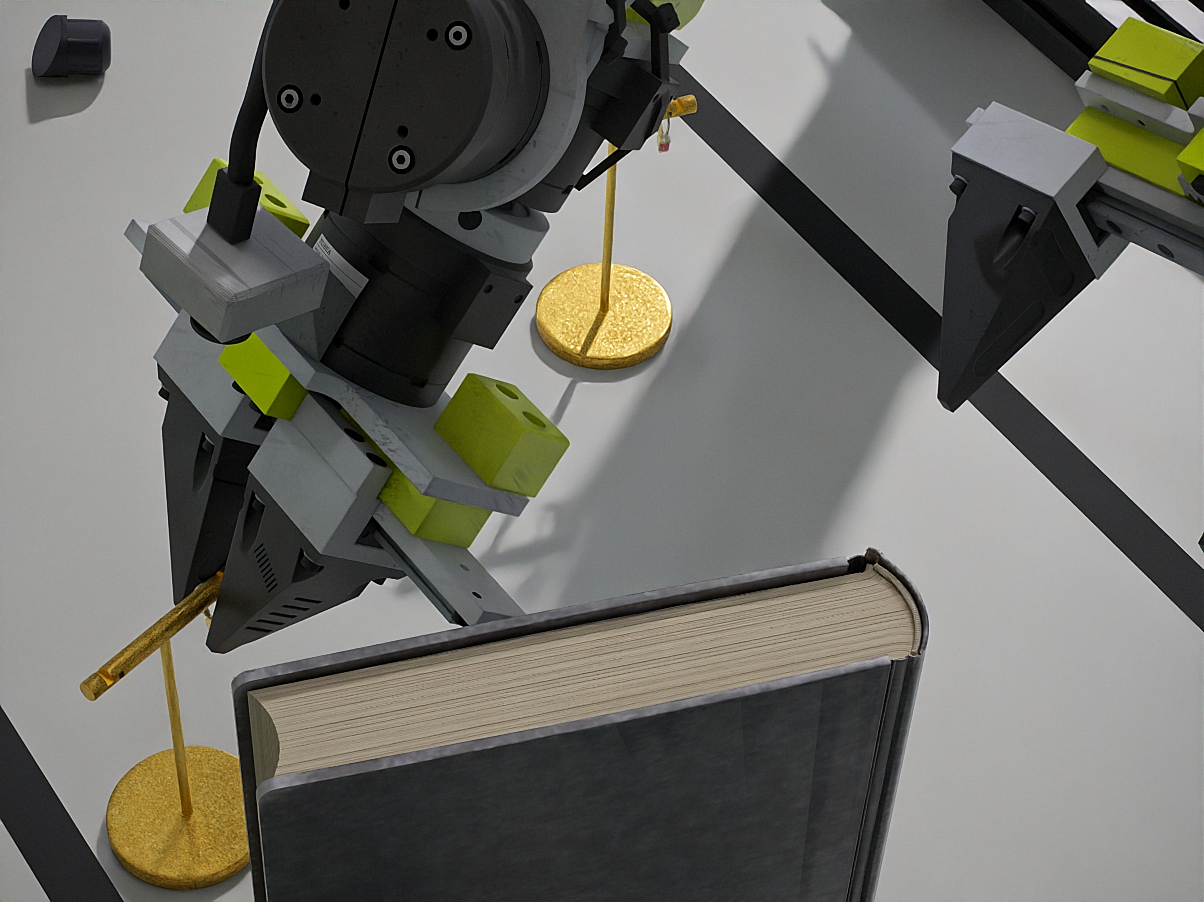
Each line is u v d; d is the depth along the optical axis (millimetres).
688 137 1110
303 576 775
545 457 763
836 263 1063
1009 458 998
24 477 973
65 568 946
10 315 1027
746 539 967
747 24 1160
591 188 1087
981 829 888
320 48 675
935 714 919
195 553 817
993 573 961
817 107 1126
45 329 1023
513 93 685
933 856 880
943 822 889
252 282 706
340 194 678
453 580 739
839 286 1055
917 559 964
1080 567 965
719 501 979
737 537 968
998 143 792
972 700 923
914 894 870
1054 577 961
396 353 765
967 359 778
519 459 756
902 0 1175
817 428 1005
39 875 862
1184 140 767
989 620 947
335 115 675
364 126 673
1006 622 947
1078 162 774
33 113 1104
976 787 899
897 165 1103
